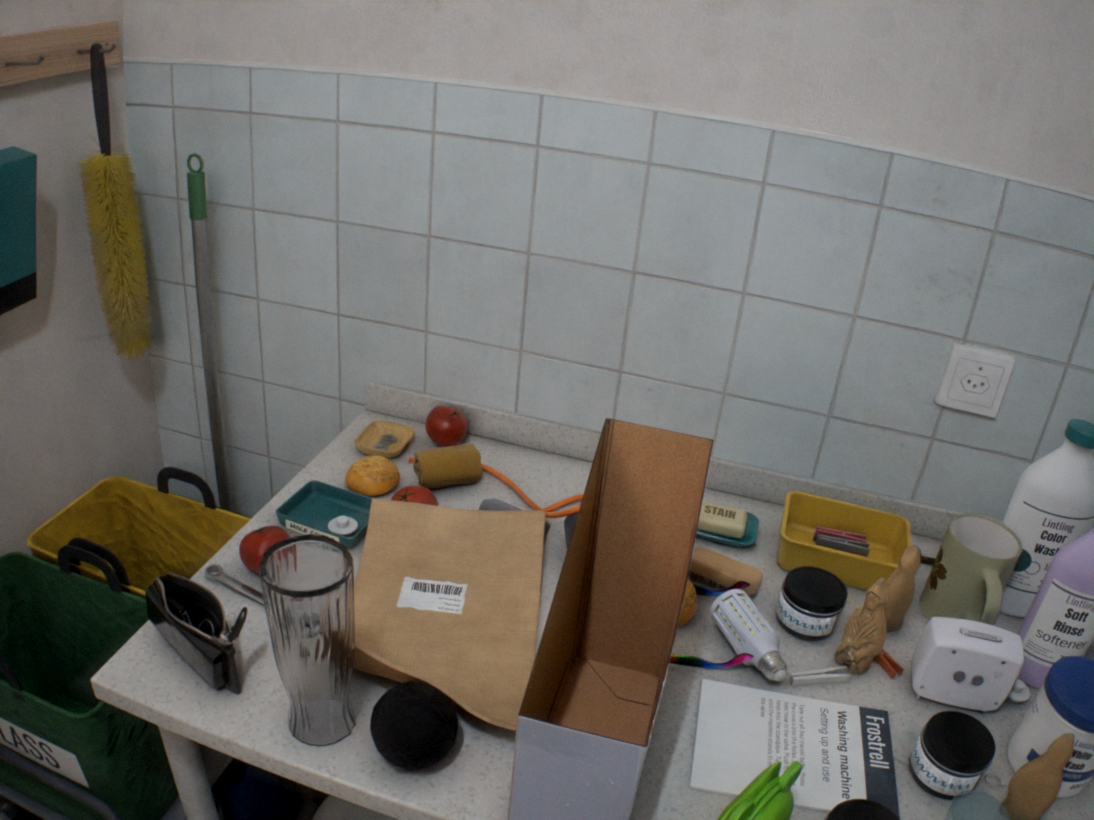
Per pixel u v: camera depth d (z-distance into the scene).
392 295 1.263
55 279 1.193
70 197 1.183
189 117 1.226
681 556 0.819
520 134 1.102
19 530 1.213
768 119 1.006
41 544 1.202
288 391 1.399
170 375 1.463
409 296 1.256
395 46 1.094
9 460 1.170
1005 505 1.130
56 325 1.217
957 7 0.881
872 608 0.885
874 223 1.022
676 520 0.803
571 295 1.183
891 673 0.915
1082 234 0.946
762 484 1.213
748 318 1.125
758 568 1.083
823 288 1.078
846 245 1.045
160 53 1.192
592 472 0.747
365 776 0.748
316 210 1.236
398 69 1.108
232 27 1.143
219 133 1.224
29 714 0.940
